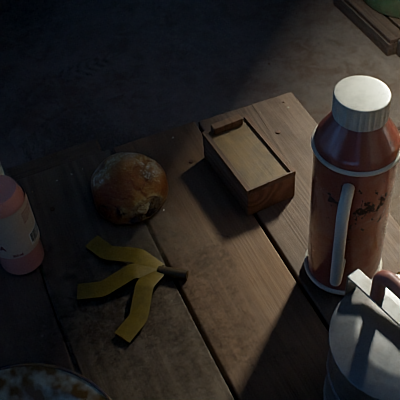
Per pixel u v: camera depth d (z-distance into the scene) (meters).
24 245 0.806
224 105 2.210
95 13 2.589
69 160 1.426
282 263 0.862
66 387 0.714
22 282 0.834
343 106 0.655
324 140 0.689
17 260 0.818
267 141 0.946
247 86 2.277
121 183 0.875
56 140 2.096
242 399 0.732
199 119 2.164
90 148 1.452
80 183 0.953
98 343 0.776
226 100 2.228
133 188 0.878
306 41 2.455
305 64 2.362
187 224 0.905
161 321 0.801
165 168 0.975
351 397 0.592
